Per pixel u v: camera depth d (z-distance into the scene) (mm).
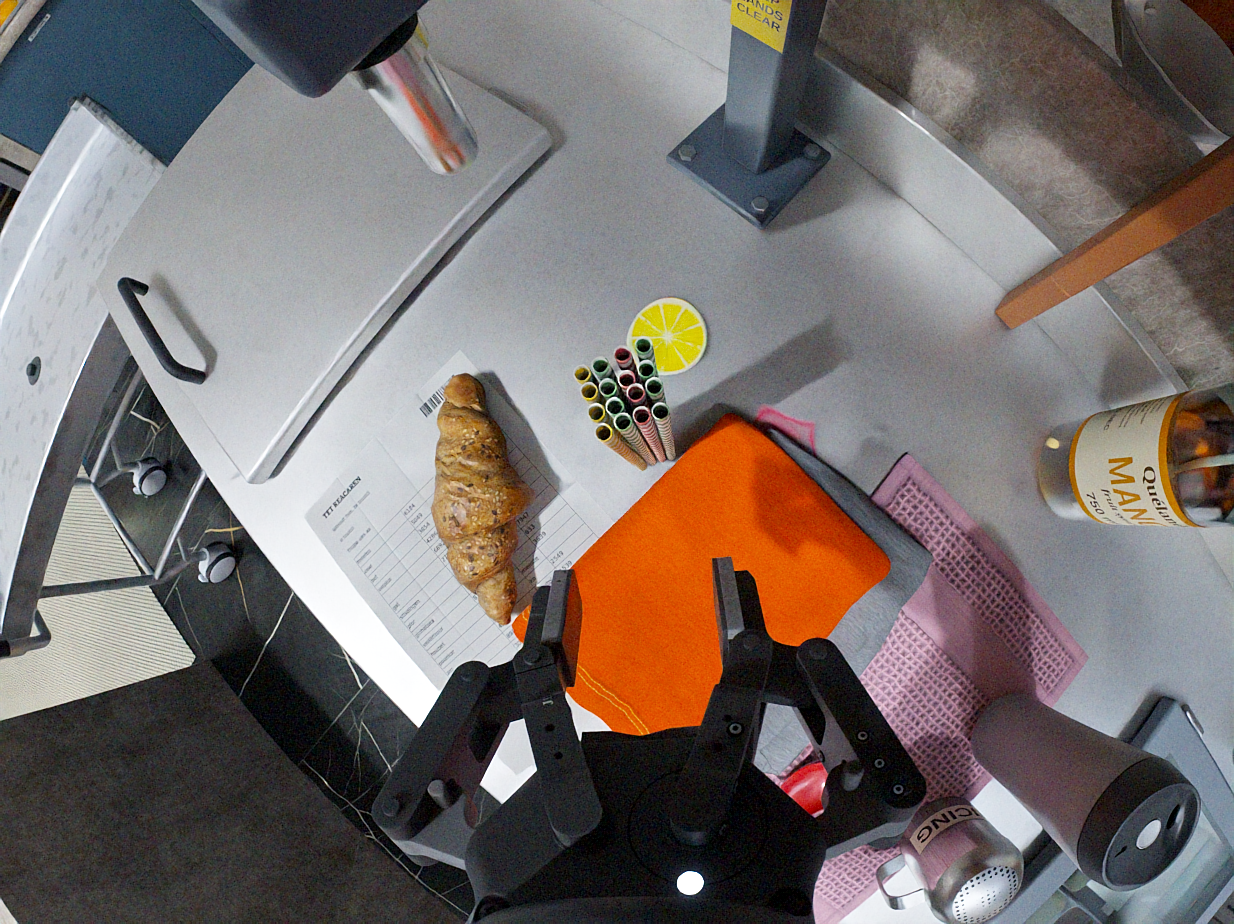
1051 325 350
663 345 387
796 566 349
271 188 408
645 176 401
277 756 1307
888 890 348
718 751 130
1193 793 163
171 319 412
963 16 218
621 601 364
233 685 1370
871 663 362
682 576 356
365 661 400
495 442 368
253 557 1381
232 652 1375
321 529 410
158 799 882
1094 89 190
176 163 428
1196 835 366
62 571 1474
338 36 87
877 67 303
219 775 1090
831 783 125
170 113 1120
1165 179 192
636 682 366
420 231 389
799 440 379
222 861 891
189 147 427
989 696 350
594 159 406
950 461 367
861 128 347
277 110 416
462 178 388
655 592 358
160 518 1428
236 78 1220
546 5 422
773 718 353
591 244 402
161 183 428
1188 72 199
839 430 377
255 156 414
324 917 967
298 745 1338
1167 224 183
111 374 661
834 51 317
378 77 112
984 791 347
